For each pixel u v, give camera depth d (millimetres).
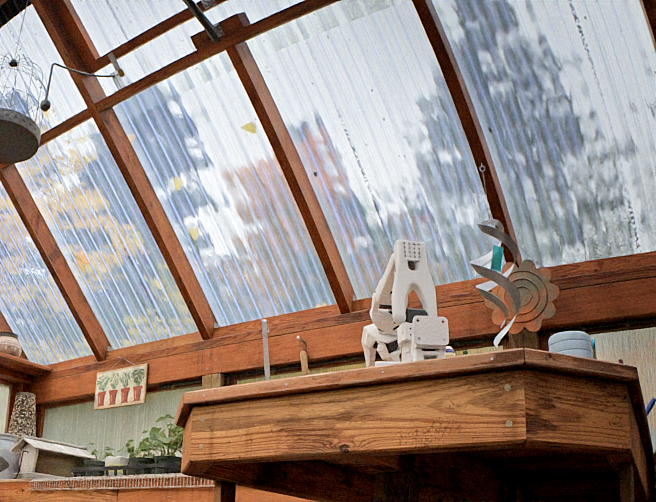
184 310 2789
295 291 2431
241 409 975
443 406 763
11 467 2865
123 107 2341
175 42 2061
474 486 1242
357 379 834
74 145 2564
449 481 1127
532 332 1785
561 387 696
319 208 2150
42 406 3432
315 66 1878
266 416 943
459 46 1595
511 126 1650
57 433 3342
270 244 2362
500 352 706
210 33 1815
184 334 2784
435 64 1666
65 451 2684
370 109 1859
